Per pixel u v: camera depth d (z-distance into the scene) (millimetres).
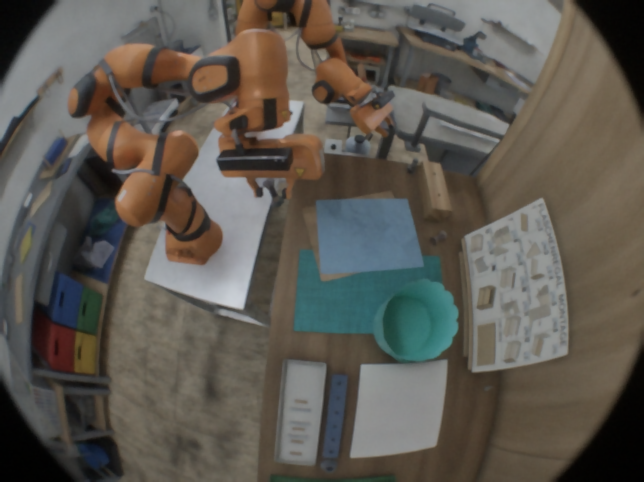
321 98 748
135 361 1167
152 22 1450
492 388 475
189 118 2233
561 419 163
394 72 2282
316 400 493
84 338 908
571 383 200
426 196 714
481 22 1372
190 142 485
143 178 413
